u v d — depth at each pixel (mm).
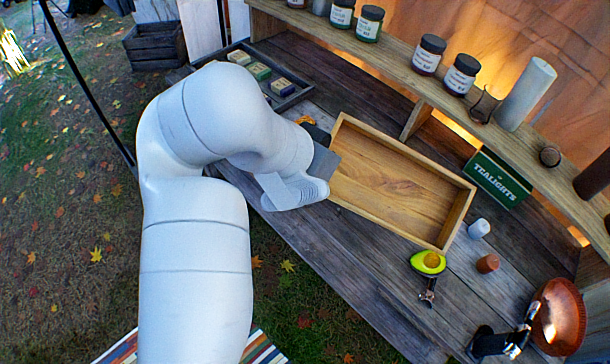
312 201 329
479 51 706
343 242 637
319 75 992
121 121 1851
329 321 1191
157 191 151
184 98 171
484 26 647
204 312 122
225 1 2046
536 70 458
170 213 140
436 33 784
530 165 542
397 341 955
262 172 291
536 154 566
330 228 656
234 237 150
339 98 922
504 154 558
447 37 768
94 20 2954
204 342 116
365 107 904
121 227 1398
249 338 1135
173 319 117
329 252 1164
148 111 188
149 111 187
